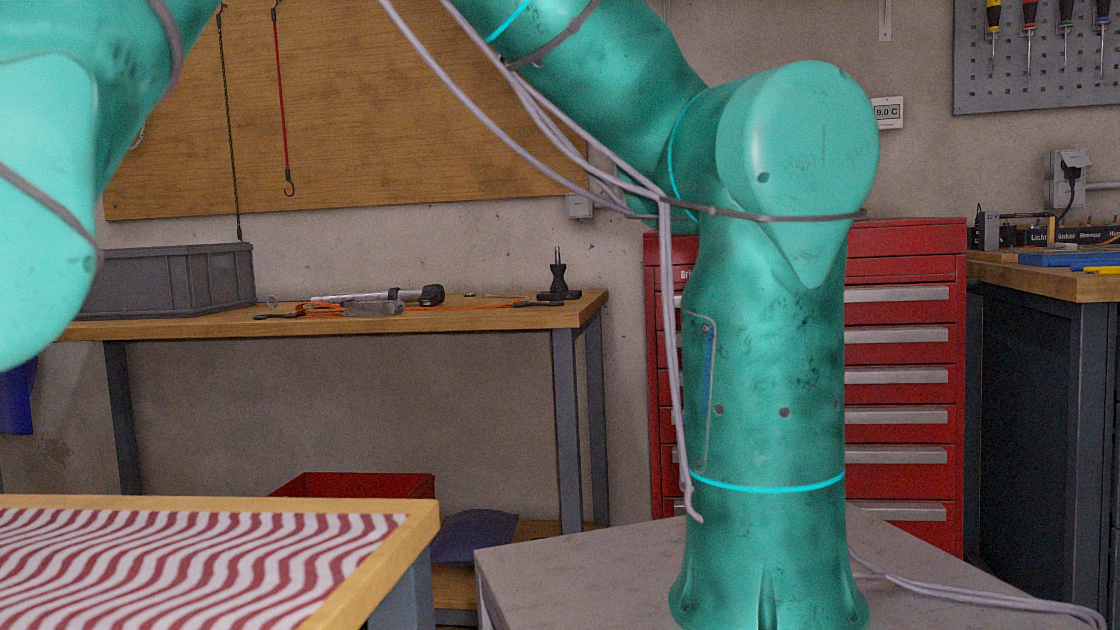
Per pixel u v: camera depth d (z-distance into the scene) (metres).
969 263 1.719
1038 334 1.547
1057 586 1.495
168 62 0.352
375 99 2.095
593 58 0.566
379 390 2.215
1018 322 1.641
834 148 0.541
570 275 2.079
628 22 0.566
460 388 2.173
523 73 0.598
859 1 1.875
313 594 0.406
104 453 2.397
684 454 0.617
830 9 1.888
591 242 2.059
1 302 0.276
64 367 2.382
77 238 0.298
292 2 2.100
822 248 0.548
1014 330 1.663
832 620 0.582
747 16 1.922
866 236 1.509
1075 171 1.776
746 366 0.566
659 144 0.617
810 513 0.577
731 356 0.571
